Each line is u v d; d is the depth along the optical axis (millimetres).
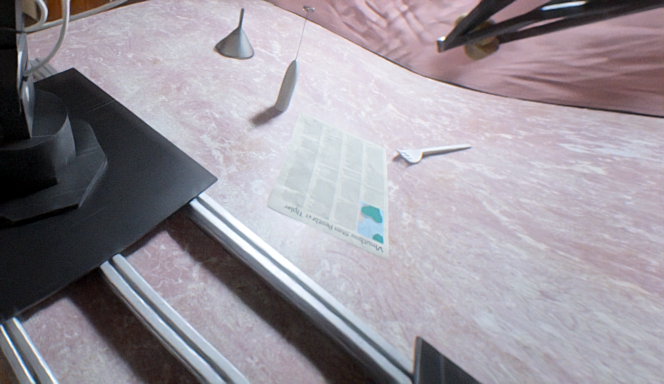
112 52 806
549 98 682
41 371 254
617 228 428
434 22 748
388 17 834
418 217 416
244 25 974
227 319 326
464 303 328
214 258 393
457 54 738
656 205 465
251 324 318
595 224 429
